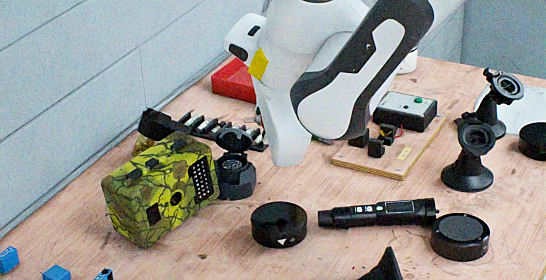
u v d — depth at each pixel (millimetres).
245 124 1700
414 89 1789
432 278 1325
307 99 1161
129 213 1362
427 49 3138
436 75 1833
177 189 1396
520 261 1350
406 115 1628
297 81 1176
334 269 1349
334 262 1362
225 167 1509
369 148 1568
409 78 1826
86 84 1567
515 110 1709
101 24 1566
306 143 1328
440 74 1836
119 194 1355
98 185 1551
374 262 1359
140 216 1363
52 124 1509
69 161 1567
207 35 1874
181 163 1388
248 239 1415
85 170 1583
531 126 1603
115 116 1656
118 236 1432
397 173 1529
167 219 1404
